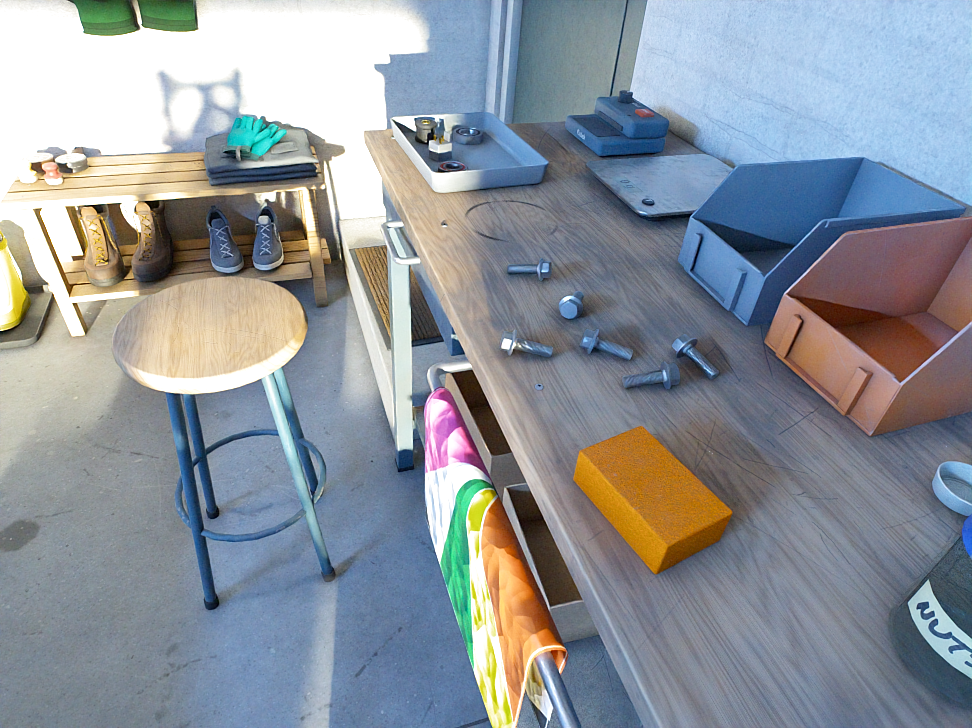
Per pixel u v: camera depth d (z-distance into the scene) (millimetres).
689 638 409
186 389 942
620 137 1088
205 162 1840
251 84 1999
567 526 473
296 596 1342
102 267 1916
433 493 717
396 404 1484
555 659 487
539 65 1892
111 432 1681
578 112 1701
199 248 2173
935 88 748
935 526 494
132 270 1983
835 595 440
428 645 1275
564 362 630
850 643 413
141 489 1540
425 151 1054
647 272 784
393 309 1317
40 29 1754
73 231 2048
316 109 2104
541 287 741
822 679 393
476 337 655
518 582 492
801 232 839
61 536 1424
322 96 2085
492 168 930
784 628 418
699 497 457
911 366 653
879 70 812
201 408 1773
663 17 1219
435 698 1195
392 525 1500
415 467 1647
